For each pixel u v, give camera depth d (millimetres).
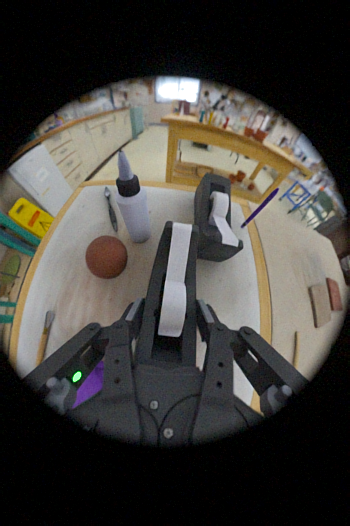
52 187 841
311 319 137
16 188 514
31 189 622
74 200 207
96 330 60
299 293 157
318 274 178
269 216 229
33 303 123
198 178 1208
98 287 144
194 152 2136
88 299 137
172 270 109
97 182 234
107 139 1430
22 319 110
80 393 68
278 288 159
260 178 2000
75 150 958
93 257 109
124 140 1949
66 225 180
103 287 145
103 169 1642
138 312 89
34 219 674
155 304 103
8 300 561
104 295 141
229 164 2054
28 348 95
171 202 212
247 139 619
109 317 131
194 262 125
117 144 1771
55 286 138
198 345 125
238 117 2533
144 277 154
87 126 921
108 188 223
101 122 1101
